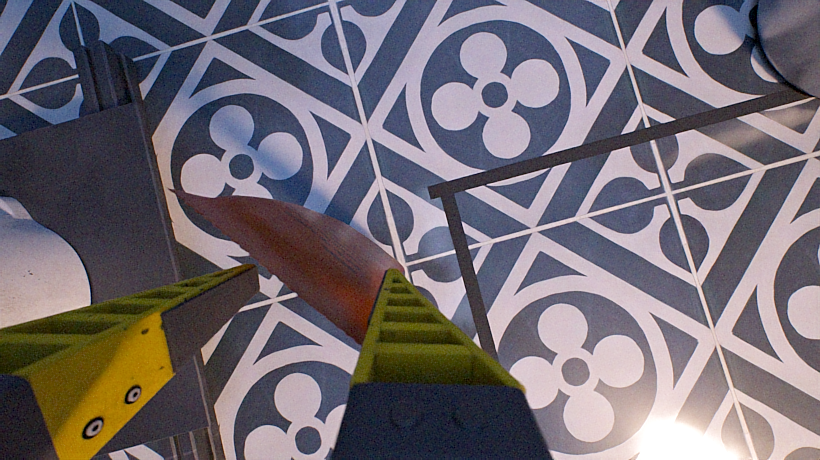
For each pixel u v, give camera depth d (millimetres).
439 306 278
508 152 281
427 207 282
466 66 286
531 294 275
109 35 301
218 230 289
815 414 262
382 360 56
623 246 274
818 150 270
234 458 280
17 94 302
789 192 270
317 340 281
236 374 283
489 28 286
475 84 285
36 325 61
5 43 305
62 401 50
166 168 293
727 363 266
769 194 270
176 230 291
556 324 273
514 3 286
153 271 252
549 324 273
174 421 247
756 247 269
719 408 265
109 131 259
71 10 304
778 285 267
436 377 57
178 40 298
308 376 280
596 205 276
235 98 294
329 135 288
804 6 237
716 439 264
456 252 279
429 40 288
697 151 274
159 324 68
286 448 278
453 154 283
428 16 289
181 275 284
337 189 286
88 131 259
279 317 283
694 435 265
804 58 249
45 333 62
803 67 253
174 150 294
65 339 56
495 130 282
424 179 283
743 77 275
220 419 282
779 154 271
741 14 278
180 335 73
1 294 209
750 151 272
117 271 254
